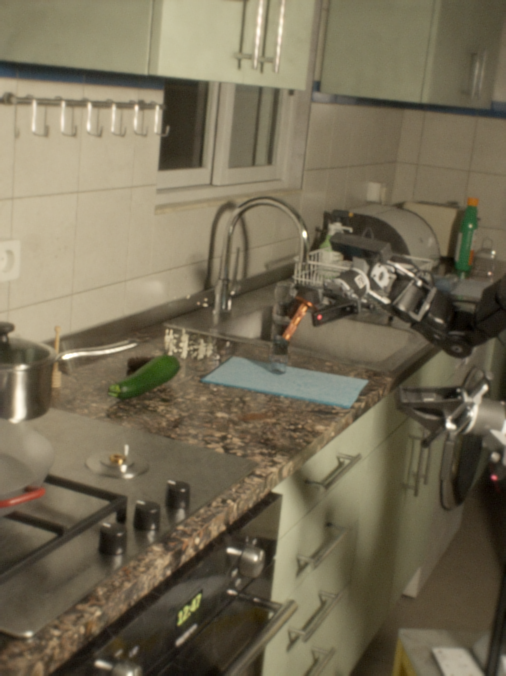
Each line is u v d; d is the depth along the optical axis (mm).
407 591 2987
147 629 1141
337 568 2031
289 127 2958
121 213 2085
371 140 3551
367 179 3595
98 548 1167
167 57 1475
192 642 1274
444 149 3808
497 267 3611
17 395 1422
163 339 2154
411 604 2971
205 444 1557
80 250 1970
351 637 2260
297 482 1682
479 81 3281
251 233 2729
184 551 1226
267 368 2003
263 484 1441
